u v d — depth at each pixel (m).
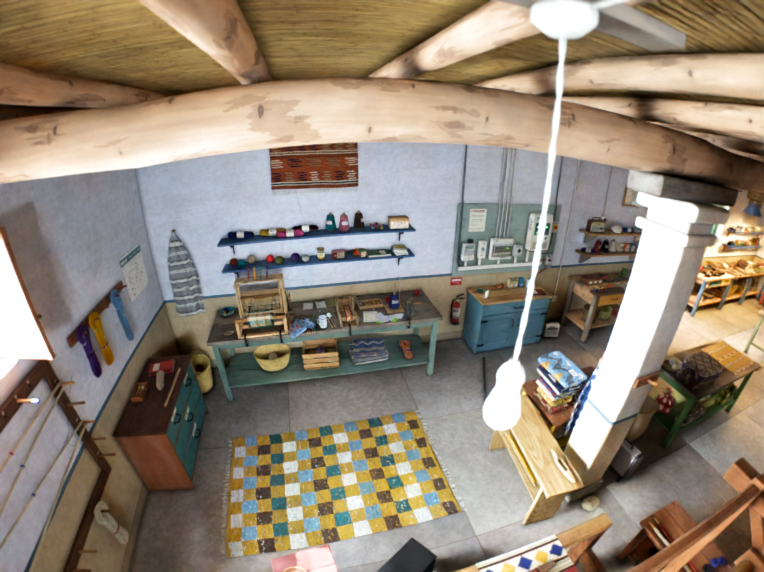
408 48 1.115
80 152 0.769
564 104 1.129
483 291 4.320
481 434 3.258
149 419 2.286
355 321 3.546
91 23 0.525
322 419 3.405
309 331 3.366
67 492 1.479
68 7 0.424
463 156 3.640
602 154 1.236
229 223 3.348
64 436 1.578
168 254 3.269
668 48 0.322
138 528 2.126
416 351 4.134
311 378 3.671
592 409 2.278
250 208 3.341
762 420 3.047
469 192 3.853
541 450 2.391
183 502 2.419
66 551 1.319
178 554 2.024
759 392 3.484
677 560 1.025
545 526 2.355
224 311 3.595
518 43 0.919
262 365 3.658
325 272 3.866
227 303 3.724
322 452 3.028
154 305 3.233
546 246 4.291
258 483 2.677
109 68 0.916
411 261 4.069
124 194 2.629
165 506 2.356
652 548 1.904
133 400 2.409
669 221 1.561
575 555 1.752
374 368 3.838
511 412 0.513
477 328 4.300
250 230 3.441
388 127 1.018
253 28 0.798
